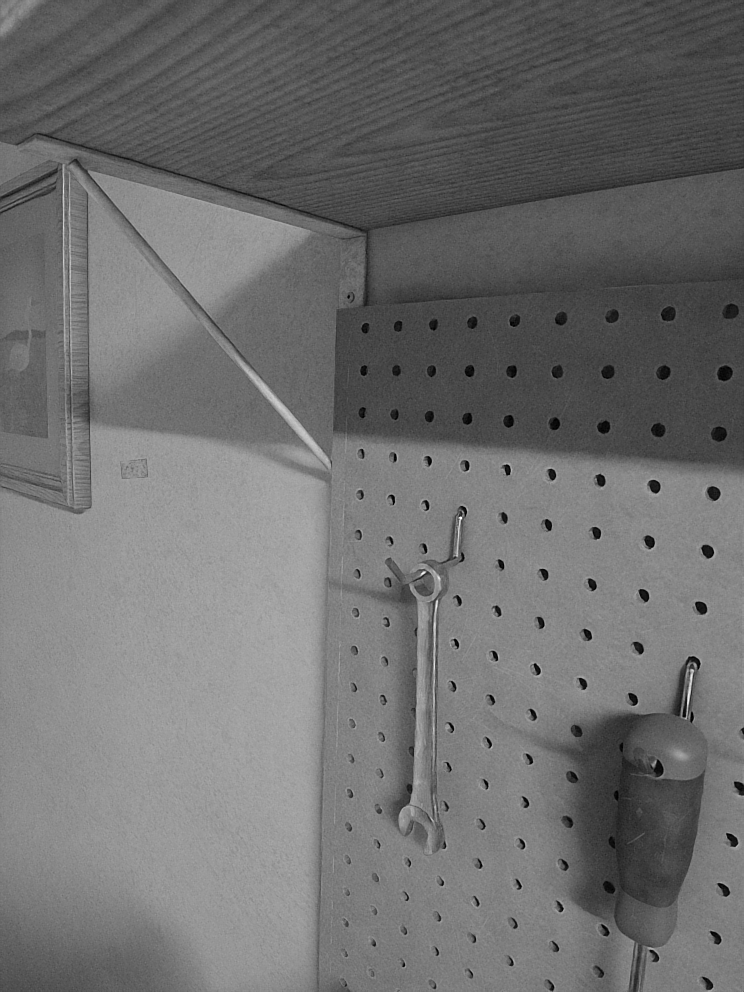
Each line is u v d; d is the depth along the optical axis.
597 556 0.320
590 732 0.330
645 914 0.281
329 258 0.453
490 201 0.351
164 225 0.580
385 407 0.400
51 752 0.848
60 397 0.685
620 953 0.327
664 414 0.294
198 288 0.554
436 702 0.362
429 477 0.383
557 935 0.351
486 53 0.199
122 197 0.623
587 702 0.330
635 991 0.297
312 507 0.484
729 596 0.282
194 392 0.569
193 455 0.577
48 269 0.703
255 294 0.506
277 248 0.486
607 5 0.170
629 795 0.276
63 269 0.660
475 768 0.378
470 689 0.376
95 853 0.788
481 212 0.373
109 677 0.718
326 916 0.476
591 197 0.331
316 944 0.524
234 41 0.196
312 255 0.463
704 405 0.283
